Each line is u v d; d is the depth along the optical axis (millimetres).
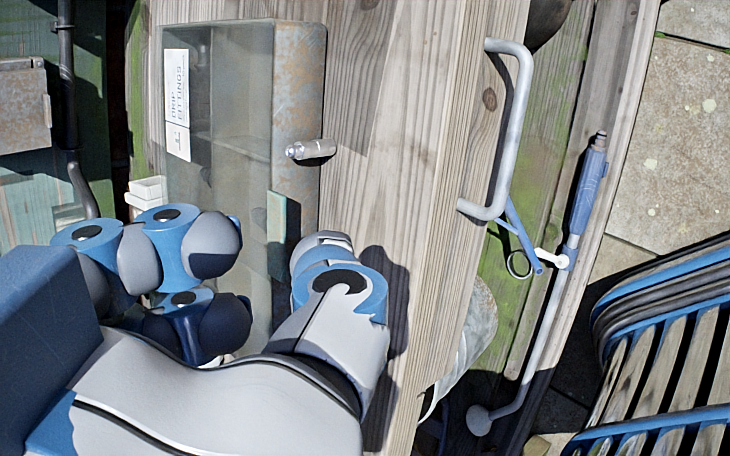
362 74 281
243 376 79
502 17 313
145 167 584
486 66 321
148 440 64
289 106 291
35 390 57
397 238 294
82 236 122
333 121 309
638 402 552
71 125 508
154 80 509
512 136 311
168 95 376
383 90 273
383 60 267
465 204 353
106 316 127
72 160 525
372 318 122
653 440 488
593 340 901
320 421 79
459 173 277
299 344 104
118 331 81
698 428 438
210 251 136
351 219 319
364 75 281
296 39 277
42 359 59
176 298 152
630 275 931
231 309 153
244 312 157
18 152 474
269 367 81
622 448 477
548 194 785
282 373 81
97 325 74
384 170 288
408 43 252
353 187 311
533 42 679
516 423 941
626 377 638
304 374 84
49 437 56
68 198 589
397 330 313
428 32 241
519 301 875
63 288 65
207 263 137
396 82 265
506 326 909
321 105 309
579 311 1102
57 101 500
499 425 975
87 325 71
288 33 271
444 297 404
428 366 435
